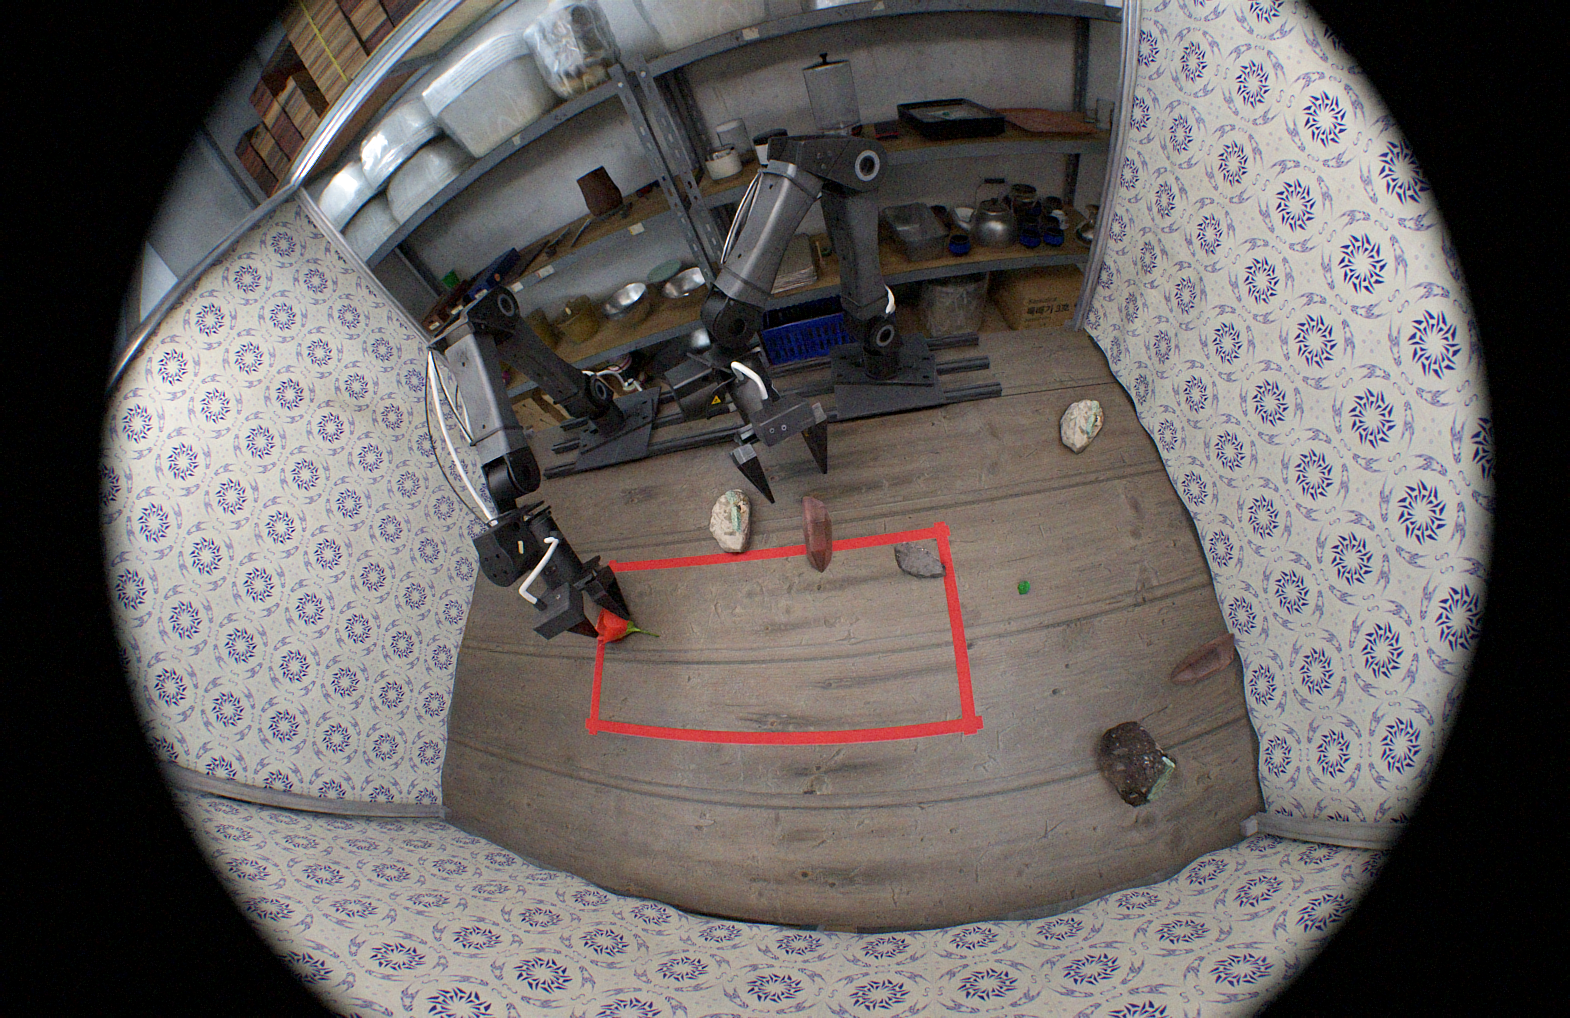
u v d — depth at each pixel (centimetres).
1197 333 38.8
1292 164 15.4
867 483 64.9
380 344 55.5
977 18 79.1
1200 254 34.1
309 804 25.1
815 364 79.2
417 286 141.5
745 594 60.3
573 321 146.6
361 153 82.4
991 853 34.6
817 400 76.5
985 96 103.5
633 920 32.2
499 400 45.8
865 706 48.2
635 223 106.5
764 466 71.6
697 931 32.9
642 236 150.8
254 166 40.1
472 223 127.9
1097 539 50.5
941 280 166.2
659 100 76.4
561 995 16.3
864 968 25.2
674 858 41.7
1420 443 9.7
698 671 55.7
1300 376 23.5
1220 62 16.3
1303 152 13.4
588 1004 16.1
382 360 56.0
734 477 71.9
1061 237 114.4
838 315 146.1
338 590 43.9
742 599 60.0
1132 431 56.9
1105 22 67.8
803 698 50.6
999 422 64.5
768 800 44.3
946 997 18.3
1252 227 24.0
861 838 39.4
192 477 19.8
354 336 49.1
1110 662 42.0
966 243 120.9
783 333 153.2
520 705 58.3
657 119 80.8
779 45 91.9
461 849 38.4
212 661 18.7
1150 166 36.5
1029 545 53.1
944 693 46.6
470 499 78.0
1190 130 26.0
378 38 36.1
